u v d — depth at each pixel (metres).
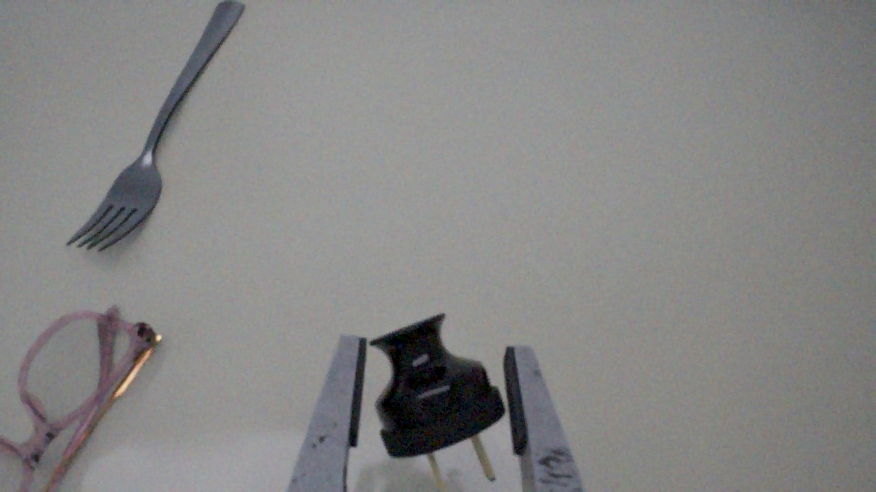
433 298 0.268
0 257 0.266
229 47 0.346
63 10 0.367
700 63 0.364
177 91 0.314
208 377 0.244
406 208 0.292
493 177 0.304
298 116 0.319
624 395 0.249
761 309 0.273
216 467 0.225
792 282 0.282
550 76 0.345
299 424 0.236
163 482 0.220
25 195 0.285
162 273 0.267
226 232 0.280
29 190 0.287
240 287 0.266
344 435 0.135
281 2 0.370
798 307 0.275
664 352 0.260
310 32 0.355
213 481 0.222
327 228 0.284
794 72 0.372
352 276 0.272
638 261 0.283
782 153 0.329
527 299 0.270
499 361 0.254
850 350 0.263
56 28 0.357
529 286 0.274
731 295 0.276
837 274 0.286
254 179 0.296
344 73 0.337
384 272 0.273
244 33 0.353
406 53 0.348
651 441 0.238
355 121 0.319
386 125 0.318
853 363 0.259
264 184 0.295
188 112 0.318
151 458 0.224
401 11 0.369
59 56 0.342
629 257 0.284
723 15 0.398
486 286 0.272
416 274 0.274
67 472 0.217
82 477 0.217
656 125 0.331
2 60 0.341
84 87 0.327
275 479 0.224
